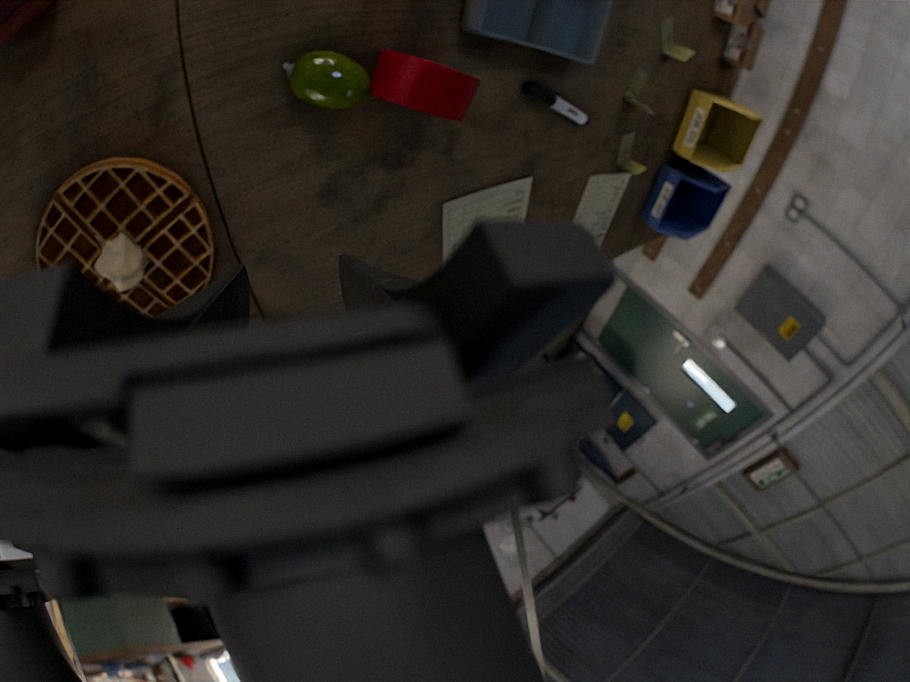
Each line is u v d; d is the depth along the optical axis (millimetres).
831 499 1896
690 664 2067
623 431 3939
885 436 1415
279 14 168
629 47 384
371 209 355
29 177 97
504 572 4071
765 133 1631
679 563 3389
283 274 336
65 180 126
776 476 2367
